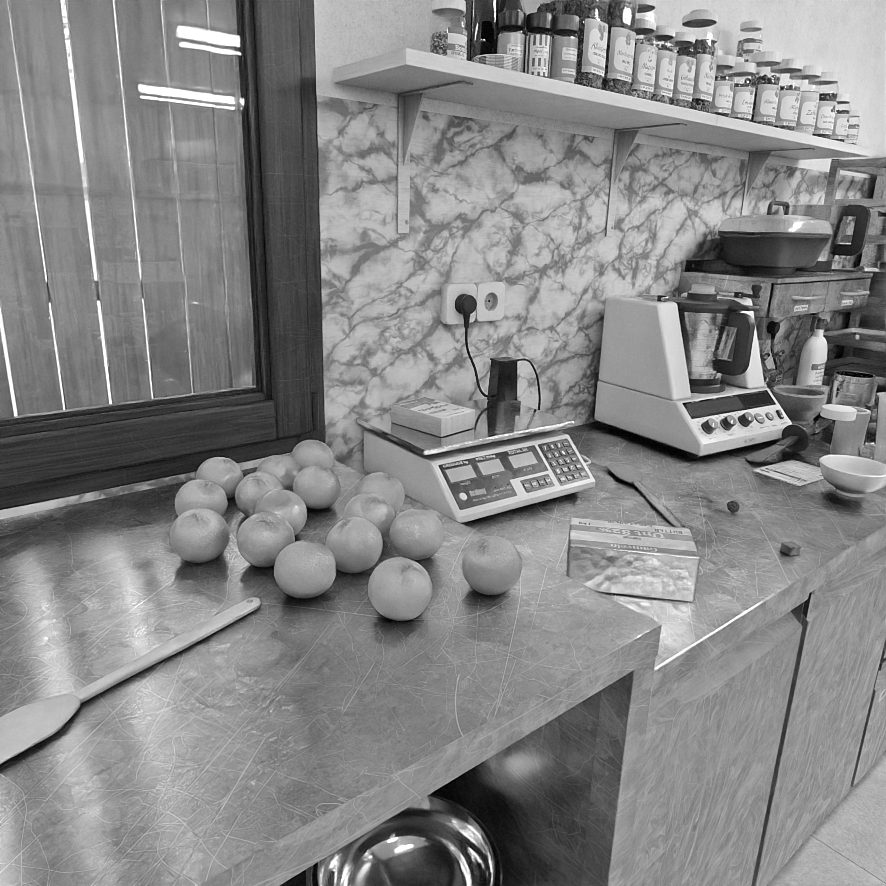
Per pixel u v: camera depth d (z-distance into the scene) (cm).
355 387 132.5
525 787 102.5
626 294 178.1
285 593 81.0
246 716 60.8
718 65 157.5
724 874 114.8
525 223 150.1
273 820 50.3
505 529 115.1
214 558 87.7
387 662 68.8
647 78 136.0
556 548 108.8
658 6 160.4
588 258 165.6
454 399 149.3
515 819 105.7
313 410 125.5
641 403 162.8
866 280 204.3
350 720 60.6
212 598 79.5
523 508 123.9
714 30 175.4
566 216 157.5
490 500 117.0
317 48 112.4
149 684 64.6
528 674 67.5
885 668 153.7
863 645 133.9
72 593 79.8
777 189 212.7
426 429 123.8
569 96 122.1
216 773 54.5
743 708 102.5
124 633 72.4
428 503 118.5
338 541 83.7
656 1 159.6
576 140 153.8
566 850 97.8
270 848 48.4
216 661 68.2
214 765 55.2
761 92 165.6
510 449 125.5
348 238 124.0
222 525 87.5
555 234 156.7
